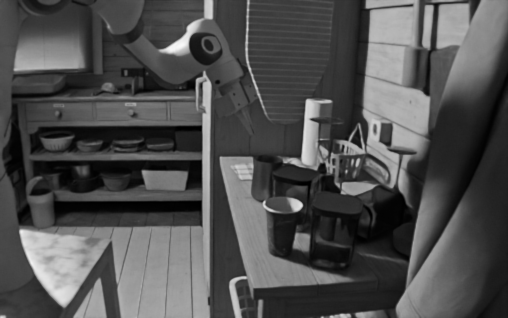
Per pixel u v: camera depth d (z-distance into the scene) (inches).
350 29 56.81
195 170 135.42
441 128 24.11
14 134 123.30
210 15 57.59
